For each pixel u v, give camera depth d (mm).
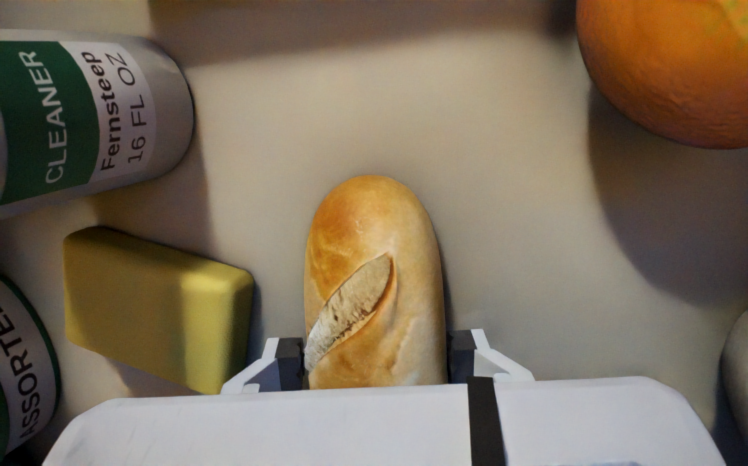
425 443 161
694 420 163
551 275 224
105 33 235
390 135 228
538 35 200
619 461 151
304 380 280
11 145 166
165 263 260
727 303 205
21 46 178
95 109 197
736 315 205
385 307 198
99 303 274
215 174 261
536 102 207
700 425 161
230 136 253
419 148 226
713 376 214
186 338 262
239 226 266
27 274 324
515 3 199
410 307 203
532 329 233
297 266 262
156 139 232
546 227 219
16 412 309
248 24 235
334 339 212
